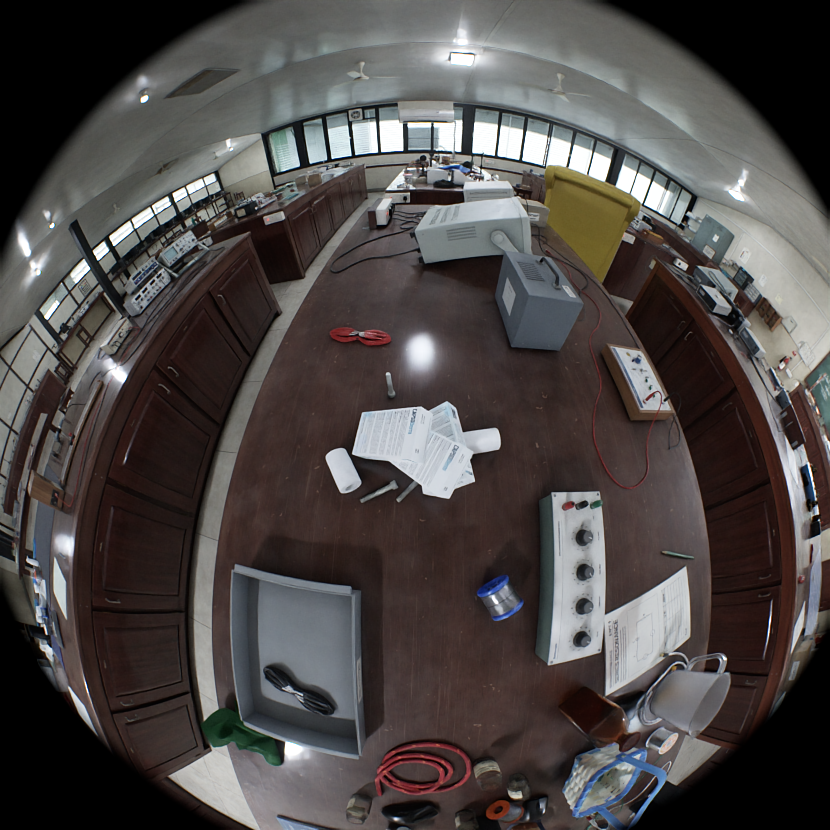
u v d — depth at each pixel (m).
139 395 0.756
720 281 1.033
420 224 0.779
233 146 3.990
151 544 0.735
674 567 0.348
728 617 0.464
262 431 0.529
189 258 1.341
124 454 0.655
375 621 0.351
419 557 0.410
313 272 2.525
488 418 0.546
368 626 0.346
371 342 0.644
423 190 1.684
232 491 0.456
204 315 1.168
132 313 0.935
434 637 0.338
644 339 1.704
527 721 0.228
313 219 2.366
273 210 1.687
